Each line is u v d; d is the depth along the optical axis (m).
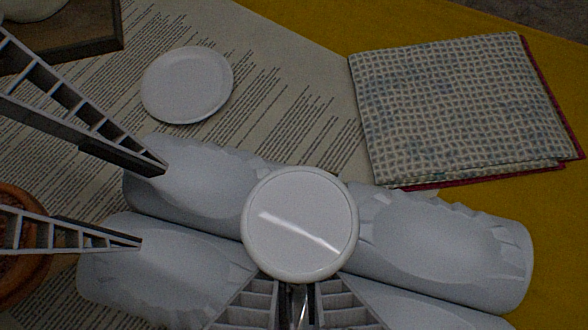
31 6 0.401
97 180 0.361
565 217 0.328
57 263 0.308
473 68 0.370
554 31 0.405
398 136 0.343
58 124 0.133
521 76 0.365
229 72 0.388
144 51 0.423
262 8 0.443
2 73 0.412
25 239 0.253
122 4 0.454
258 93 0.394
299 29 0.427
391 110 0.354
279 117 0.381
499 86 0.361
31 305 0.317
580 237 0.321
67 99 0.143
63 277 0.325
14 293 0.246
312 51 0.413
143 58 0.419
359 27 0.425
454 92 0.360
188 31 0.433
